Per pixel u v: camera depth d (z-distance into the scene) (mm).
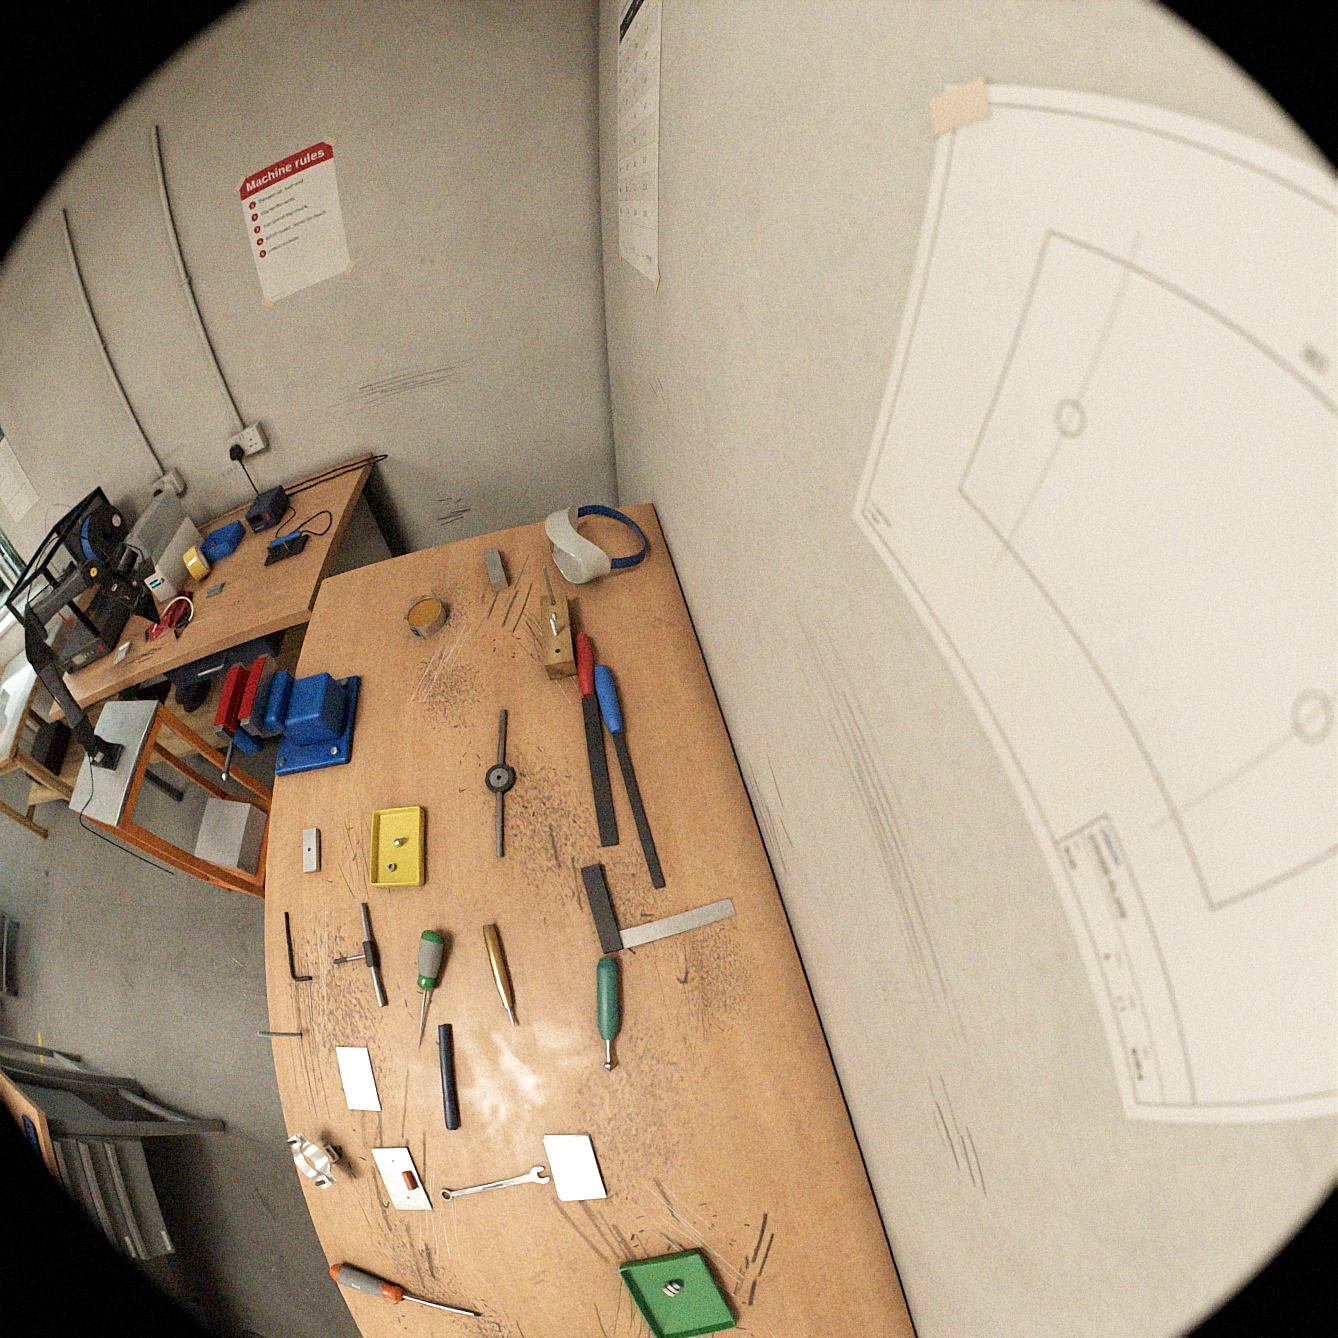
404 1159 297
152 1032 704
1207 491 64
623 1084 393
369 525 1476
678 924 495
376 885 479
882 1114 294
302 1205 548
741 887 524
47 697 1079
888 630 230
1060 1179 97
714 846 551
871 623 245
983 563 153
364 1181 266
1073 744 124
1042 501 119
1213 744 73
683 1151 350
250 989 972
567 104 605
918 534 187
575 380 1322
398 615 732
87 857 993
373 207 665
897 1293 212
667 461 693
